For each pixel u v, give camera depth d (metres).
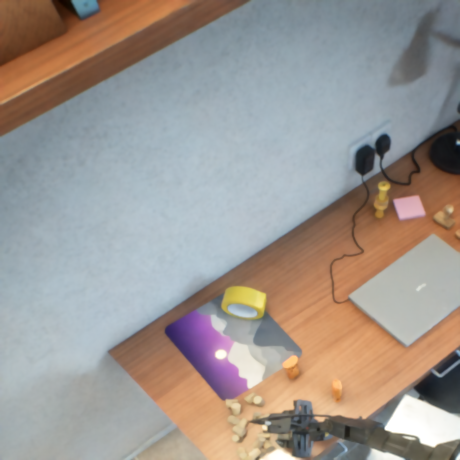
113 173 0.801
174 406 1.162
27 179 0.713
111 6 0.437
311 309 1.236
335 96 1.000
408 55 1.045
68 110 0.671
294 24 0.796
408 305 1.211
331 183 1.257
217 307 1.240
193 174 0.919
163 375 1.186
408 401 1.238
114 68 0.441
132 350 1.208
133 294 1.095
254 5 0.724
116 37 0.425
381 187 1.197
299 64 0.870
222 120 0.859
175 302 1.233
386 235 1.301
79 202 0.804
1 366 1.004
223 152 0.923
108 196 0.832
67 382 1.208
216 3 0.453
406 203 1.320
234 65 0.785
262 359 1.194
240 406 1.129
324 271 1.270
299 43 0.833
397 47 1.002
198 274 1.199
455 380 1.514
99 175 0.787
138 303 1.135
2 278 0.827
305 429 0.998
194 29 0.460
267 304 1.242
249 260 1.283
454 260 1.249
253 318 1.215
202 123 0.836
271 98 0.892
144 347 1.210
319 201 1.290
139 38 0.434
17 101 0.411
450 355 1.273
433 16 0.997
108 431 1.594
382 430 0.881
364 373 1.181
